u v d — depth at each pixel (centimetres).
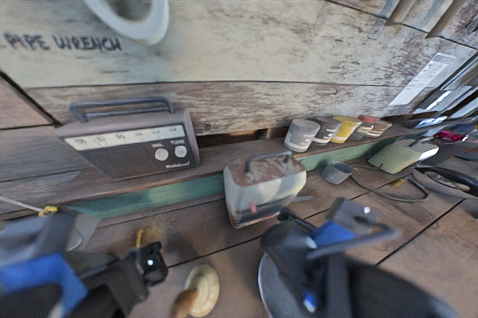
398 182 41.2
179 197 35.4
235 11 18.7
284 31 22.4
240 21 19.7
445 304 6.6
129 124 18.9
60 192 23.5
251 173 20.4
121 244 27.2
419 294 7.1
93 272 13.0
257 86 28.9
